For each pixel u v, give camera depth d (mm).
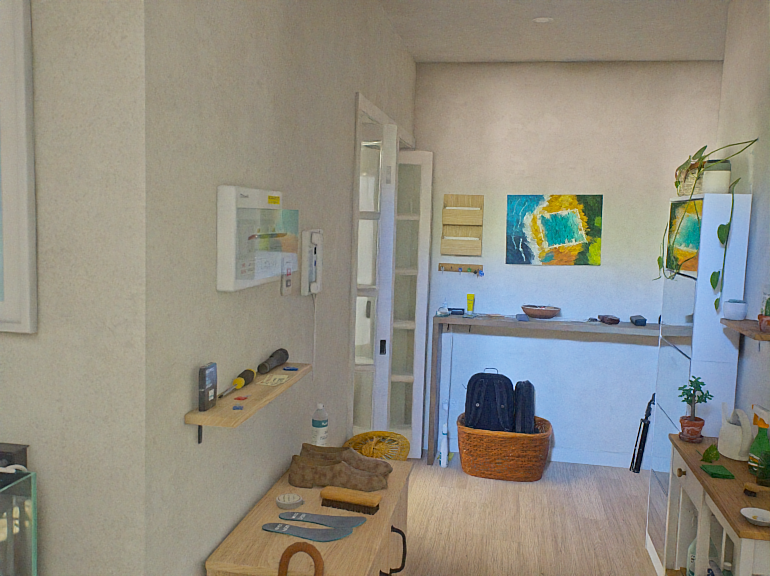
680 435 2765
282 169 2163
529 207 4740
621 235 4684
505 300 4853
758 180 2799
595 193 4687
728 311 2710
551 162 4717
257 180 1958
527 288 4820
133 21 1340
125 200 1377
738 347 2869
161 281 1449
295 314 2370
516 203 4752
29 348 1442
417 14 3663
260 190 1855
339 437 3104
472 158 4802
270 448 2186
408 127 4610
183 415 1581
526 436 4390
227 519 1870
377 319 3367
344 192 2966
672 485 2830
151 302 1414
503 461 4449
